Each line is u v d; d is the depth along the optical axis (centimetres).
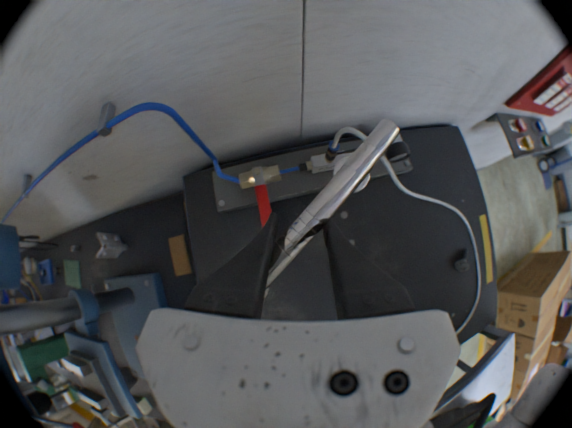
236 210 34.1
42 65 5.6
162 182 38.8
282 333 5.6
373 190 33.6
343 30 14.4
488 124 37.6
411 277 30.7
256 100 23.3
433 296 29.7
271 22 12.8
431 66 18.9
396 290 7.6
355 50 17.1
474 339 103.1
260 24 12.8
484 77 19.0
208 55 14.8
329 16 12.7
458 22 10.6
